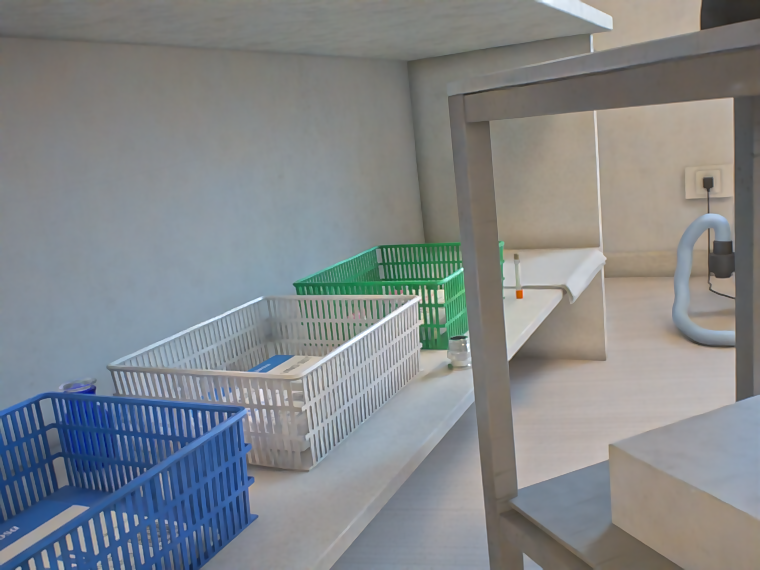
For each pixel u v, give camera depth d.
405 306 1.081
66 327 1.042
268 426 0.863
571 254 1.892
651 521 0.796
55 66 1.026
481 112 0.799
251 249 1.430
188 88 1.270
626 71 0.591
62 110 1.036
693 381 1.832
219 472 0.706
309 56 1.621
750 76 0.489
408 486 1.472
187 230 1.267
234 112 1.384
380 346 1.014
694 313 2.385
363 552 1.261
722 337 2.033
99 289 1.095
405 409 1.010
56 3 0.785
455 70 2.027
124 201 1.139
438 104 2.071
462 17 1.281
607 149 2.889
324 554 0.688
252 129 1.434
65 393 0.855
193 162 1.281
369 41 1.482
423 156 2.128
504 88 0.808
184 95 1.261
